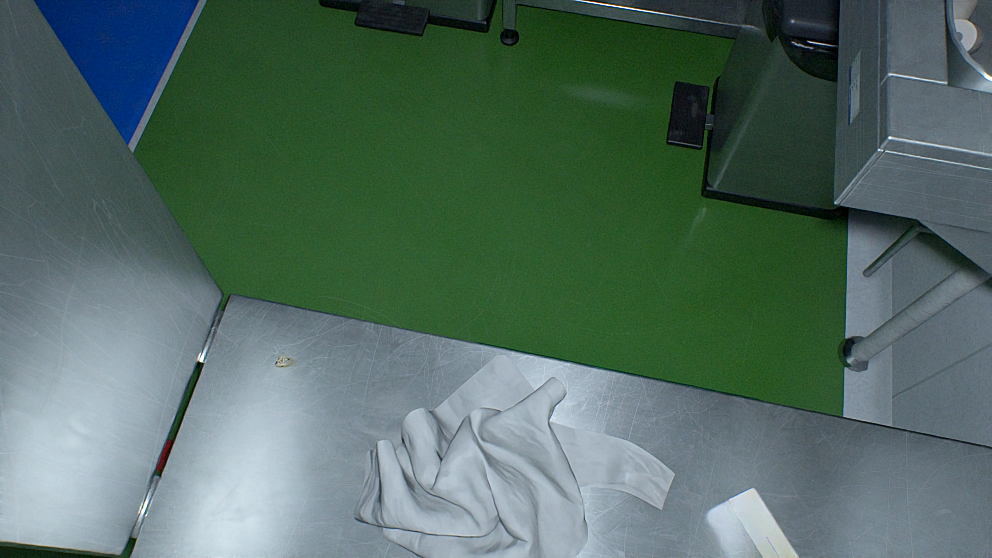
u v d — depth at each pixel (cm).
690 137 135.3
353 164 141.8
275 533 72.0
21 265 45.1
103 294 55.7
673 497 73.1
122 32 154.9
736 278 131.5
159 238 62.8
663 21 139.8
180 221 137.1
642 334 127.5
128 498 69.0
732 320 128.4
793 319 128.3
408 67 151.0
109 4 158.1
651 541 71.5
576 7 141.2
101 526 64.7
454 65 151.1
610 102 147.1
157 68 151.0
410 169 141.2
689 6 138.7
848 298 129.6
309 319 81.0
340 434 75.8
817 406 122.1
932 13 44.7
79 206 49.8
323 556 71.1
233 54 152.8
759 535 69.3
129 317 60.8
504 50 152.6
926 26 44.3
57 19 156.5
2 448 47.6
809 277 131.5
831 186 126.7
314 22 156.0
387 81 149.6
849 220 135.9
